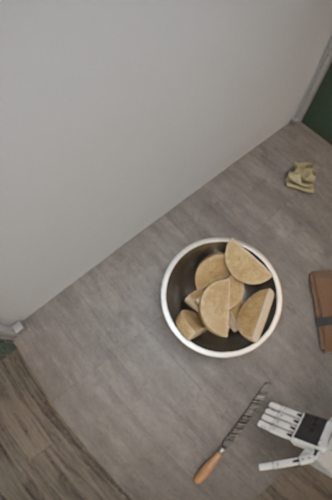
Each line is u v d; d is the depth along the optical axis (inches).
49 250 21.94
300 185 34.86
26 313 27.35
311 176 33.83
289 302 28.52
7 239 17.24
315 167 36.71
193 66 16.80
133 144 19.31
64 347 26.89
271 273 24.53
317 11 20.23
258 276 24.80
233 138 30.51
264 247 31.44
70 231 22.12
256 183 35.38
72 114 13.66
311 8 19.26
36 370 25.76
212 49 16.53
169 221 33.08
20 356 51.34
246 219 33.07
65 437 44.45
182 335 23.19
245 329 23.18
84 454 43.05
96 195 20.96
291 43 22.18
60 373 25.70
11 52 8.92
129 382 25.40
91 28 10.37
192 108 20.64
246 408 23.91
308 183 34.62
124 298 29.18
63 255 24.15
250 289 28.14
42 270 23.43
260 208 33.72
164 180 26.88
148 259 31.06
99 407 24.27
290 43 22.06
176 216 33.35
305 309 28.08
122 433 23.13
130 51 12.79
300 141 38.95
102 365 26.14
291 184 34.58
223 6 13.79
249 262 25.15
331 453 30.23
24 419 45.65
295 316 27.80
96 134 16.06
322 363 25.37
